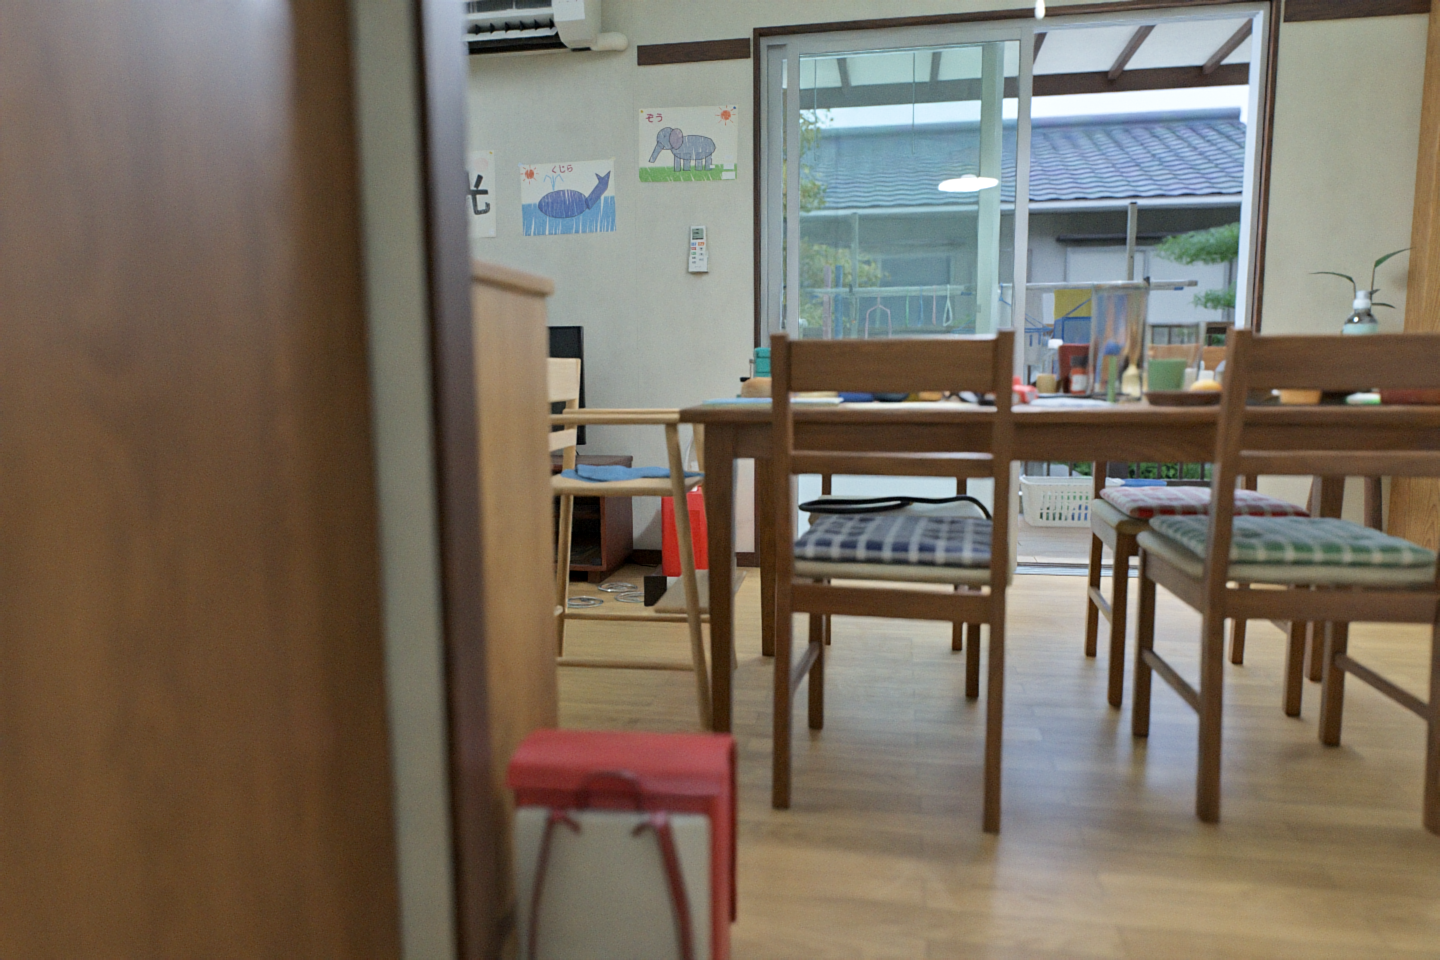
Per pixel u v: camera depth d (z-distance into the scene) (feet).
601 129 12.195
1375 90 10.617
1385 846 5.122
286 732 2.527
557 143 12.318
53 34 1.801
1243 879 4.803
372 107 2.840
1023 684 7.796
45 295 1.793
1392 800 5.664
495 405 3.890
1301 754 6.346
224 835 2.298
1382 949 4.218
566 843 3.552
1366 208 10.777
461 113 2.991
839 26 11.506
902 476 5.261
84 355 1.881
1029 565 12.424
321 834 2.690
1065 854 5.064
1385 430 5.412
